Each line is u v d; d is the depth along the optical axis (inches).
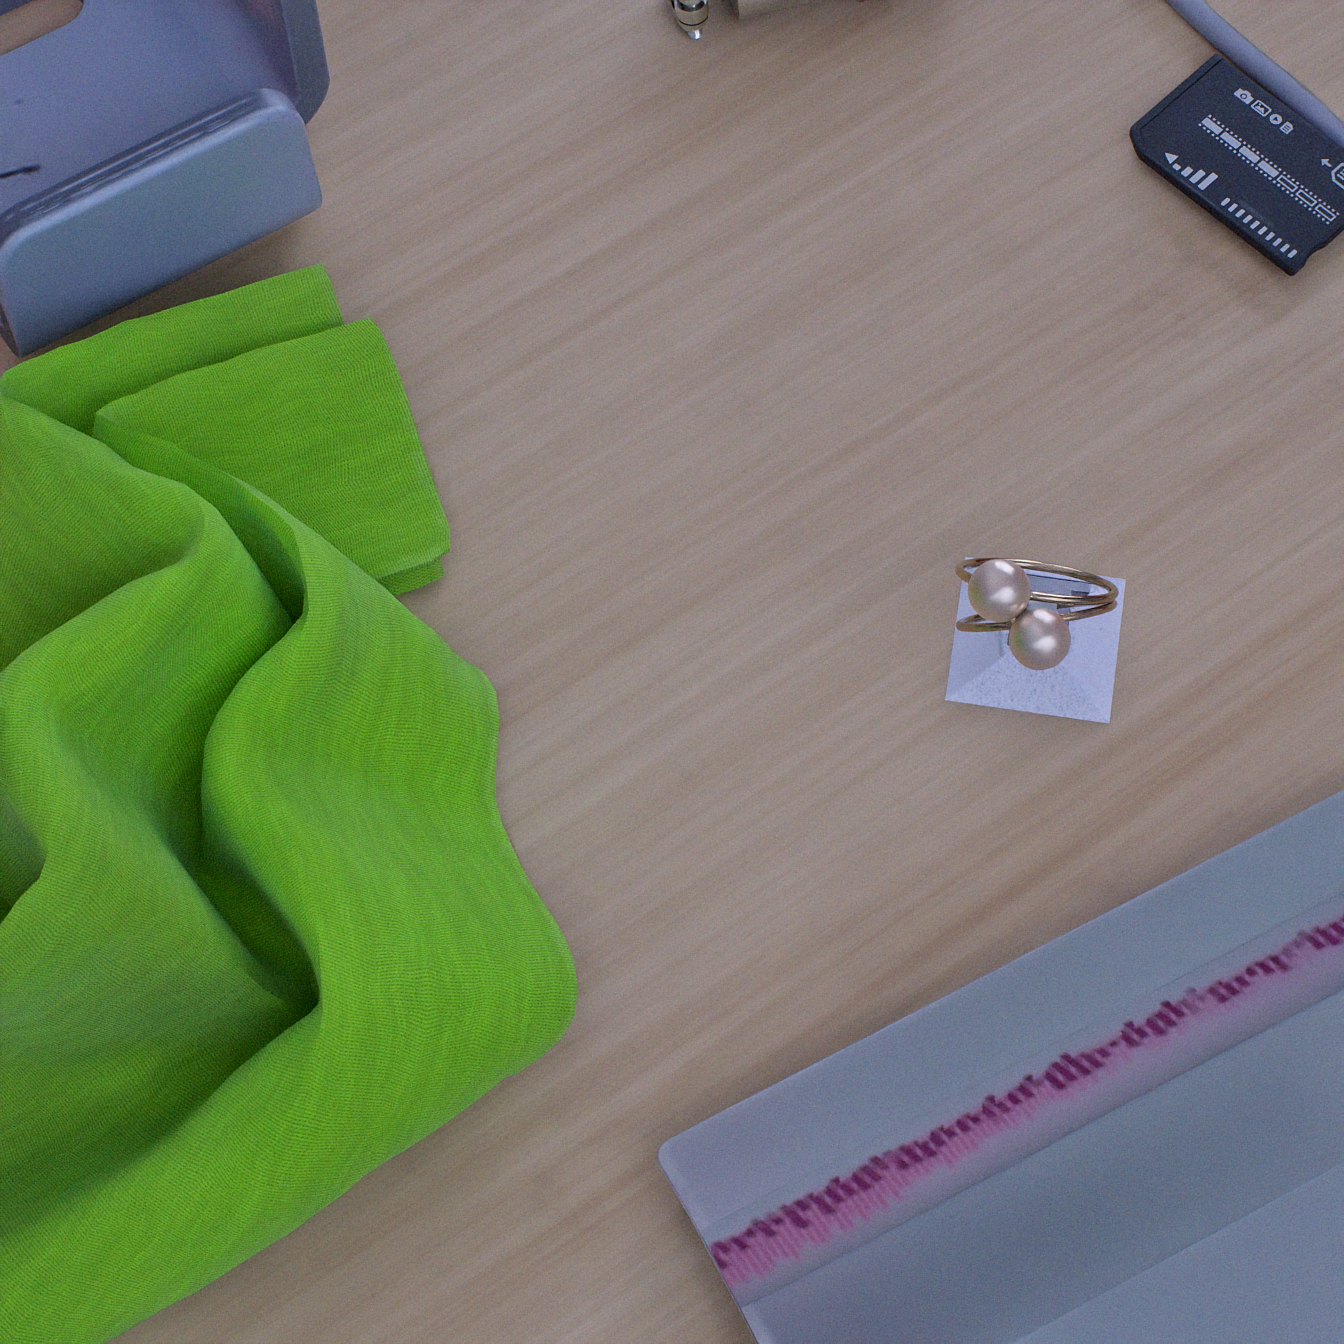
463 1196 14.48
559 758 15.48
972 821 15.29
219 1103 13.88
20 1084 14.57
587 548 16.01
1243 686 15.60
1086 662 15.54
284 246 16.88
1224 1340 13.64
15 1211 14.12
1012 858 15.20
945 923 15.05
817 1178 14.07
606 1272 14.30
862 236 16.85
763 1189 14.07
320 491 15.95
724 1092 14.68
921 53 17.40
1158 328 16.56
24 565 15.06
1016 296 16.66
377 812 14.67
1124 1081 14.25
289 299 16.20
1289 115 16.96
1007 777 15.39
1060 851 15.21
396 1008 13.88
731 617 15.82
